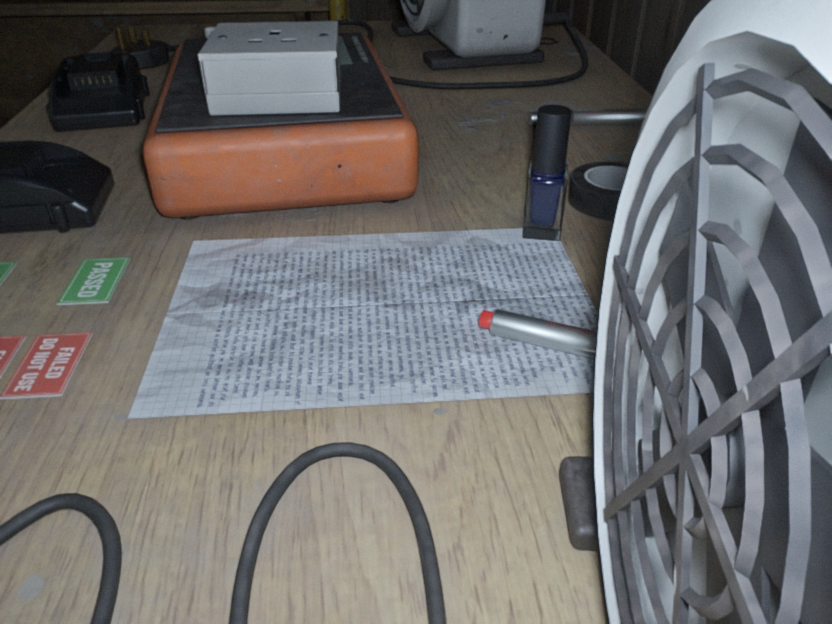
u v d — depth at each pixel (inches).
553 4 48.92
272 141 18.02
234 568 10.18
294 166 18.42
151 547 10.48
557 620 9.53
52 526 10.79
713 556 6.23
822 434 5.15
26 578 10.04
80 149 23.41
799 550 4.06
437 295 16.10
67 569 10.16
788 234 5.01
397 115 18.69
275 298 15.98
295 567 10.20
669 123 6.46
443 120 25.81
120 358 14.20
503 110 26.74
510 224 19.04
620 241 8.40
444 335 14.83
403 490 11.10
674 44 30.72
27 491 11.36
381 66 23.11
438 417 12.80
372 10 68.04
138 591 9.87
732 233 5.15
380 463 11.61
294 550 10.44
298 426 12.60
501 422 12.70
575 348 13.97
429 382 13.57
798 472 4.07
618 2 37.39
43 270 17.02
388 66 31.64
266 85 18.14
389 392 13.33
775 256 5.19
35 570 10.15
